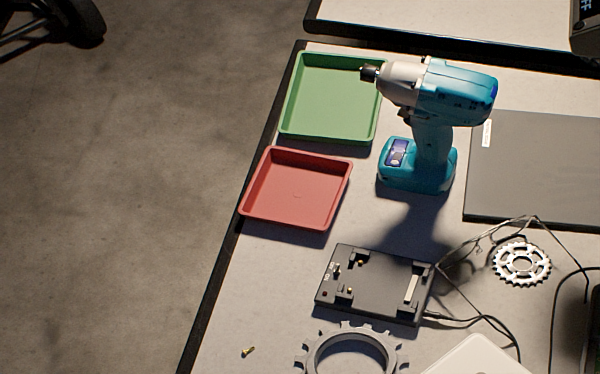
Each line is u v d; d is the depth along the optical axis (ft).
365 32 3.592
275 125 3.294
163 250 5.864
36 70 6.619
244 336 2.861
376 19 3.573
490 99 2.549
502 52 3.571
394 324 2.893
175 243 5.893
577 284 2.982
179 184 6.130
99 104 6.469
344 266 2.921
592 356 2.837
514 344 2.866
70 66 6.645
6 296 5.671
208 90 6.556
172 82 6.587
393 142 3.100
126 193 6.084
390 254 2.948
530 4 3.633
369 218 3.097
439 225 3.088
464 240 3.059
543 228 3.090
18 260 5.804
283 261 3.003
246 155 6.266
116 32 6.826
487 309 2.928
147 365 5.453
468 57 6.770
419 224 3.088
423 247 3.042
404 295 2.872
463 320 2.870
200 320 2.890
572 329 2.897
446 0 3.635
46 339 5.527
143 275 5.767
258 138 6.343
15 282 5.723
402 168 3.046
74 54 6.705
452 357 2.724
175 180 6.147
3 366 5.431
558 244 3.059
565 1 3.645
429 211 3.116
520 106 3.362
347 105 3.332
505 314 2.920
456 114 2.609
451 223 3.093
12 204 6.021
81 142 6.294
